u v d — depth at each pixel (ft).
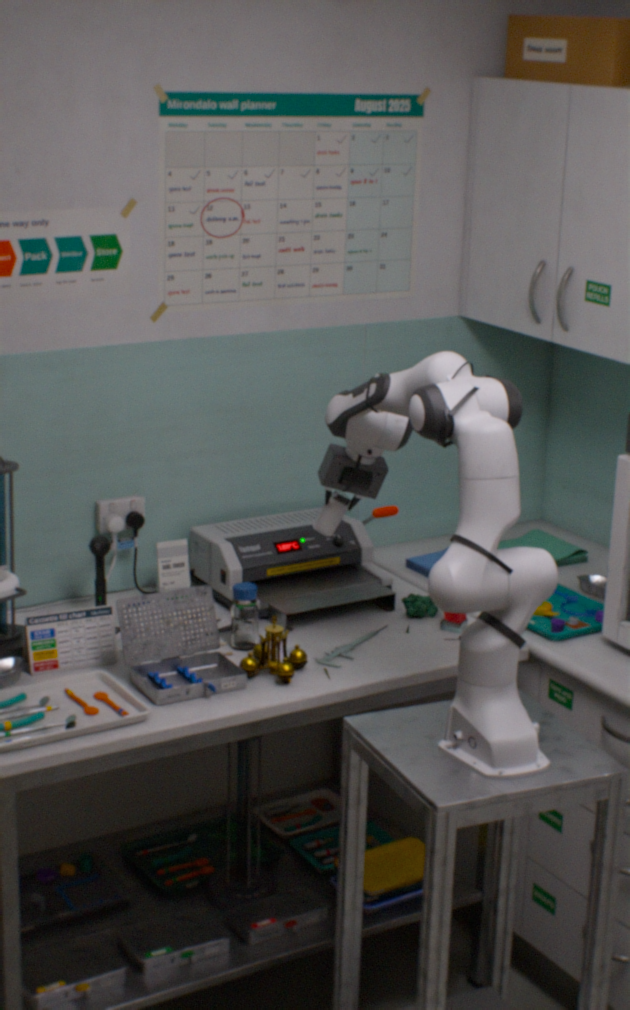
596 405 13.948
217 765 13.679
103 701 10.634
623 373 13.598
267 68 12.126
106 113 11.554
